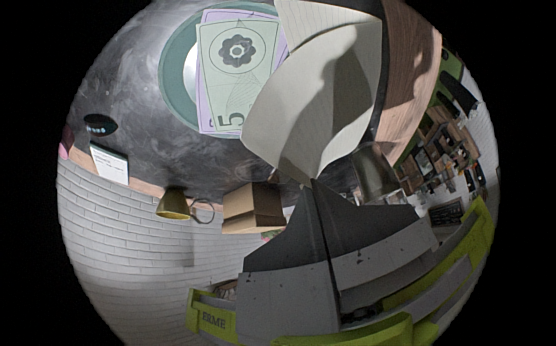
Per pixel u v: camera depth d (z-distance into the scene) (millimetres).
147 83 63
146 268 497
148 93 73
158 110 99
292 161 62
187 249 910
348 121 104
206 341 480
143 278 432
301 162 71
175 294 593
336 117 90
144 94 71
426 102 109
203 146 179
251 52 75
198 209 1191
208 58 61
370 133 205
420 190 2073
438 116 741
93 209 230
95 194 267
